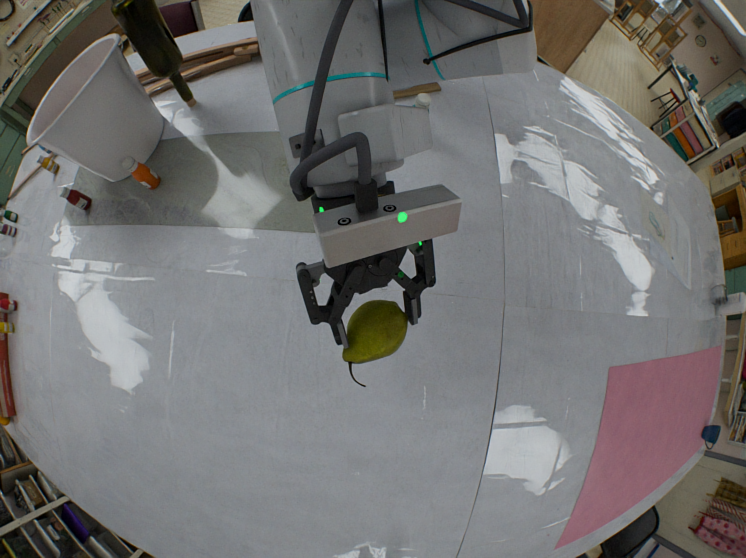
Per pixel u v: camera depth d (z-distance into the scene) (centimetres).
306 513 39.1
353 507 39.4
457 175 47.8
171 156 48.1
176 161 47.9
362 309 30.6
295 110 16.4
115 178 45.7
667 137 115.5
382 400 42.3
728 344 89.5
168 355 42.8
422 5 14.8
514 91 51.7
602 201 48.0
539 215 47.0
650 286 45.3
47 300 43.6
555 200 47.6
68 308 43.5
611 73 153.5
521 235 46.3
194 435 40.8
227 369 42.7
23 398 38.9
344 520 38.9
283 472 40.3
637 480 37.2
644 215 47.9
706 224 49.9
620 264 45.9
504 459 40.6
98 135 32.4
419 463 40.7
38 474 61.7
